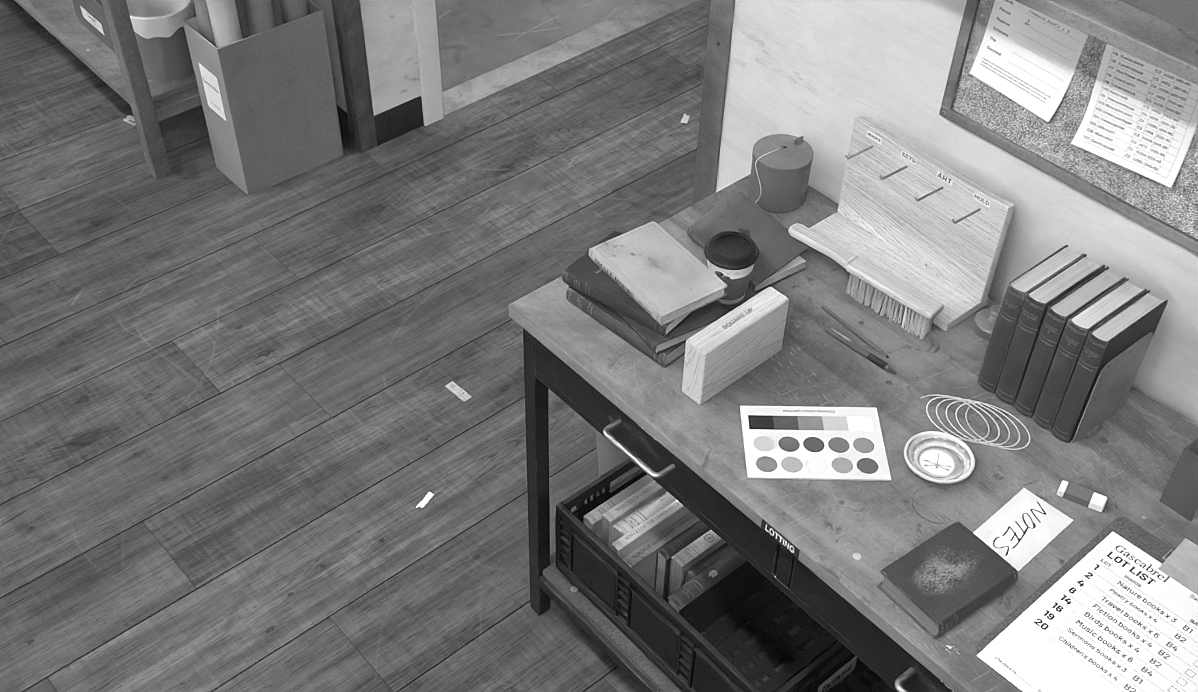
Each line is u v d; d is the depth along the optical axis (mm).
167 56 3708
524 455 3112
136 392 3240
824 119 2395
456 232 3672
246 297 3479
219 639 2762
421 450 3119
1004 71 2042
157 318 3420
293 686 2687
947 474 1967
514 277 3546
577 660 2732
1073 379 1951
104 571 2879
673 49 4322
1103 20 1625
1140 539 1899
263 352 3339
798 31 2347
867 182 2285
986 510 1933
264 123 3667
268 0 3486
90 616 2801
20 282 3507
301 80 3668
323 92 3738
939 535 1857
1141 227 2002
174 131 3974
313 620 2794
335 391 3248
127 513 2986
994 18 2017
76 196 3756
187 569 2882
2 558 2902
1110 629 1795
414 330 3400
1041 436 2033
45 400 3221
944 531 1862
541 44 4334
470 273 3555
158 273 3538
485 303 3473
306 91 3699
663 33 4388
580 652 2745
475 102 4104
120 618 2798
